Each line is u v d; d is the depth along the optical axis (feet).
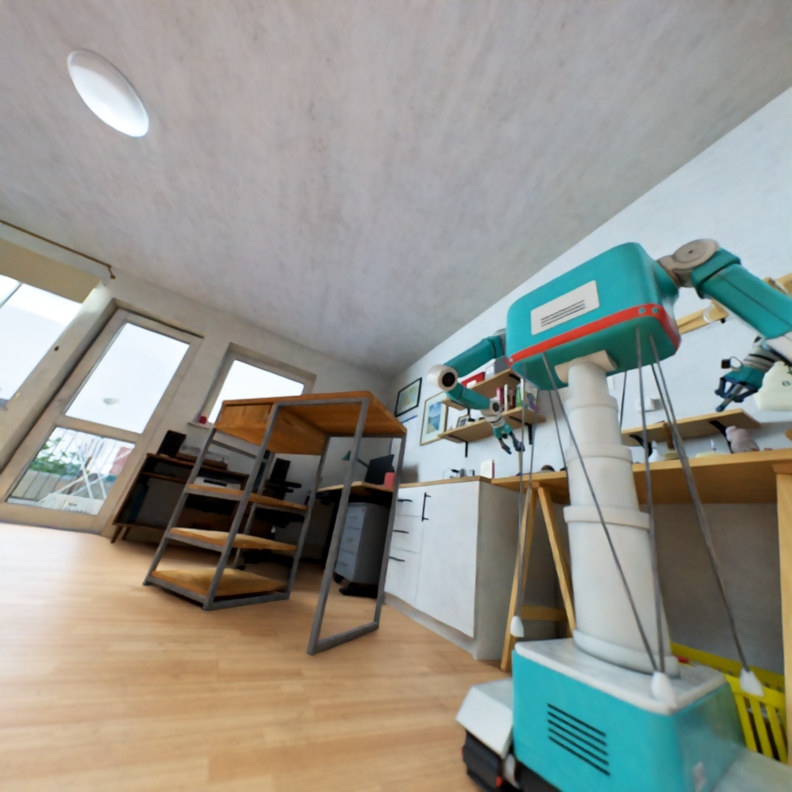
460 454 8.301
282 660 2.955
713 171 5.028
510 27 4.388
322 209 7.384
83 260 10.106
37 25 5.181
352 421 5.560
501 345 3.833
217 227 8.349
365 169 6.415
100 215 8.613
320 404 4.815
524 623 4.441
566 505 5.293
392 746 2.015
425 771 1.846
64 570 4.630
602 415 2.521
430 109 5.360
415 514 6.062
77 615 3.154
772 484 2.743
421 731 2.229
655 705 1.355
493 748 1.693
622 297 2.498
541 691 1.665
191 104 5.859
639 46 4.358
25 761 1.462
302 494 11.344
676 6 4.009
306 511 5.815
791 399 3.261
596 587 2.033
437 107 5.320
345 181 6.702
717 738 1.605
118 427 9.668
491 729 1.774
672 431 2.508
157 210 8.160
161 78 5.568
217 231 8.471
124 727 1.778
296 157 6.417
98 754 1.569
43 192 8.218
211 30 4.902
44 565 4.707
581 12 4.172
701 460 2.620
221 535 5.104
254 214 7.803
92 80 5.536
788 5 3.871
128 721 1.829
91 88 5.638
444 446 9.085
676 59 4.412
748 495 3.145
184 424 10.144
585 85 4.794
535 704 1.664
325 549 10.740
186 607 3.955
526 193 6.341
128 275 10.637
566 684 1.593
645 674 1.732
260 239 8.485
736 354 4.002
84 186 7.852
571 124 5.242
